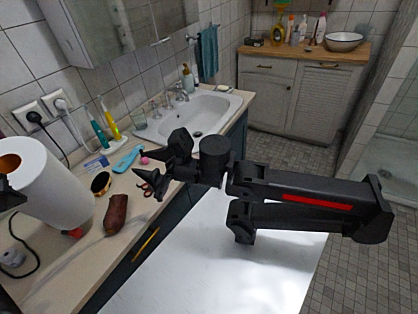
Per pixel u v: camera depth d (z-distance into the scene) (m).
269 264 0.542
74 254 0.628
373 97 1.287
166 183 0.437
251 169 0.419
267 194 0.413
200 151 0.385
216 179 0.416
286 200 0.412
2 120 0.680
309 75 1.712
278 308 0.474
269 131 2.315
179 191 0.888
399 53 1.047
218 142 0.393
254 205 0.514
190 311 0.485
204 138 0.403
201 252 0.581
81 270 0.592
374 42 1.671
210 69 1.522
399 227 1.447
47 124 0.795
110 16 0.724
